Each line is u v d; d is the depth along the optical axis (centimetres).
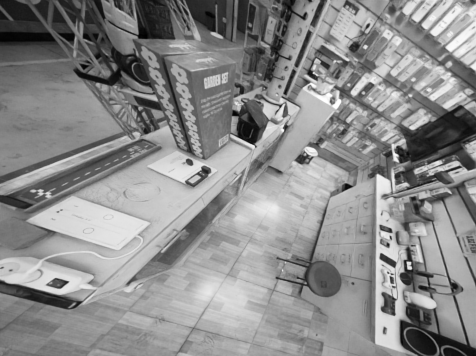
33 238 34.4
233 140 76.8
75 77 182.1
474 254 82.7
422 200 123.2
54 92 162.9
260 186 199.9
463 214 98.3
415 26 126.7
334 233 157.8
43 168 125.6
